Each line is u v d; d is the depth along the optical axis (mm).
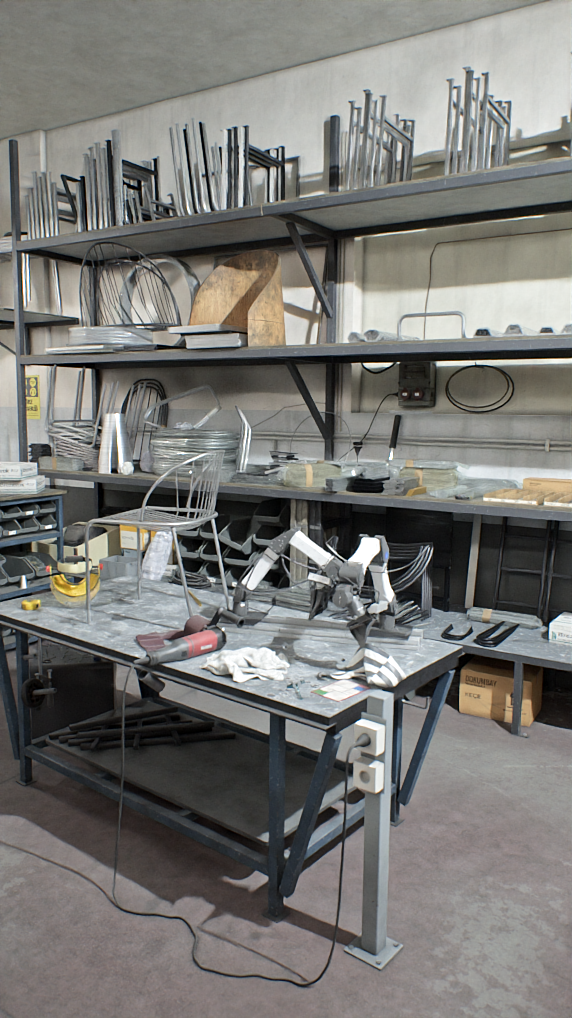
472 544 5046
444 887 2829
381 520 5431
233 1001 2277
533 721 4344
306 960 2449
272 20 4775
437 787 3575
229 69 5477
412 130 4688
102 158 5426
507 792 3536
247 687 2600
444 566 4902
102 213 5478
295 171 5506
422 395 5179
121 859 2982
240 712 4426
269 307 4966
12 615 3454
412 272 5277
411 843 3113
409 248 5271
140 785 3171
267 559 3206
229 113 5747
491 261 4988
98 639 3114
